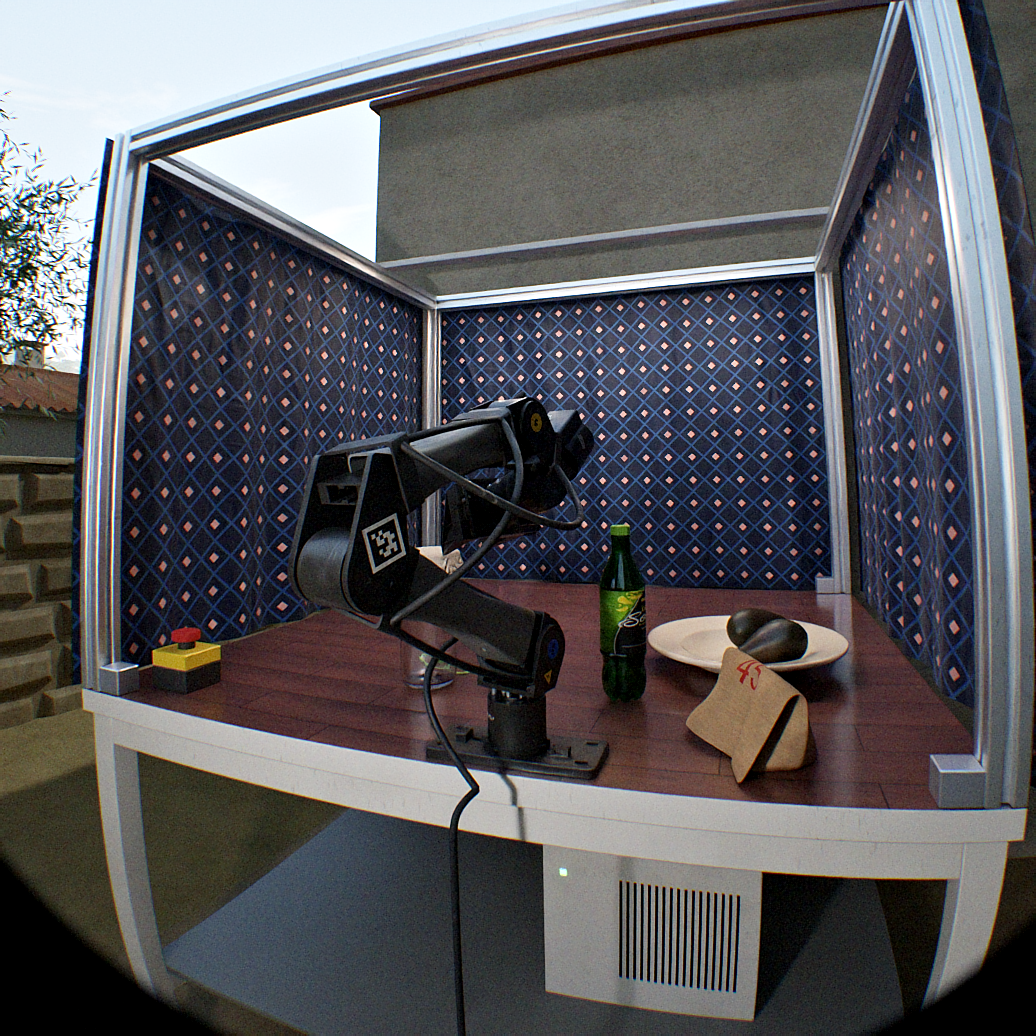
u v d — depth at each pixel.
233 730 0.711
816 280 1.532
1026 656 0.481
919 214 0.824
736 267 1.595
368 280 1.561
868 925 0.898
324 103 0.798
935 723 0.671
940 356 0.786
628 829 0.574
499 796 0.605
